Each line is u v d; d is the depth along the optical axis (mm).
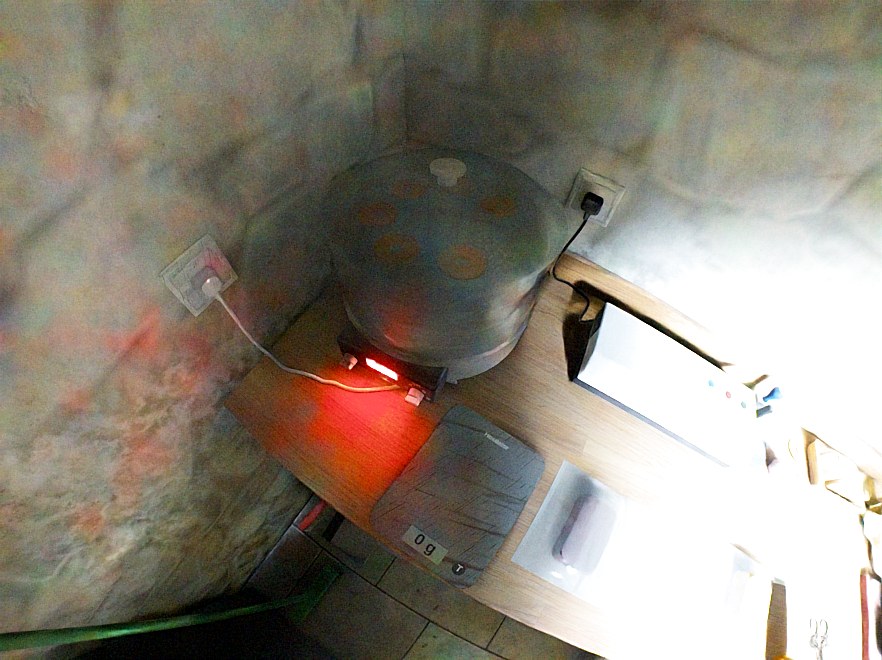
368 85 399
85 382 229
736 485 336
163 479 380
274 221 404
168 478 391
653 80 255
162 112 188
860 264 187
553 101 356
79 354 213
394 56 404
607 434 411
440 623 833
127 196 205
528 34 292
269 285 461
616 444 401
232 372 459
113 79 137
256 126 294
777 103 168
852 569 193
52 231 152
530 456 383
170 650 360
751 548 272
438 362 390
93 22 97
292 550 972
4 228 112
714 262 370
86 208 173
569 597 284
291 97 307
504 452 387
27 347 157
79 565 241
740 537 286
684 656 206
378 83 417
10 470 152
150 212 236
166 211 254
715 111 227
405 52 408
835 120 132
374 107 448
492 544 319
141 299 267
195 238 304
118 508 306
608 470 380
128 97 155
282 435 412
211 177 285
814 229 220
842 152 144
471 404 445
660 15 190
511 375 471
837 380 286
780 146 196
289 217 426
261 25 209
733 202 288
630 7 201
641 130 315
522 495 353
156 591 430
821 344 286
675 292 459
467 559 310
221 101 234
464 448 391
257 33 213
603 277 520
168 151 219
